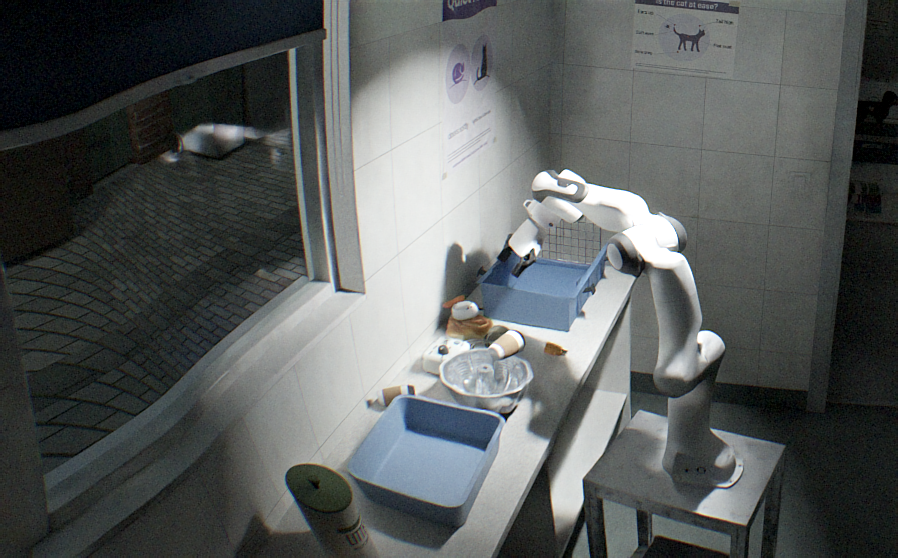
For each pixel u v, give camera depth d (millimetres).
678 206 3416
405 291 2073
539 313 2406
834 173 3376
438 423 1773
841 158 3367
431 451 1684
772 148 3372
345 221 1811
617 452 2078
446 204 2359
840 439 3345
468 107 2494
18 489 624
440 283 2317
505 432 1846
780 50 3312
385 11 1910
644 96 3348
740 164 3384
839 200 3393
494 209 2774
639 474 1994
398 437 1693
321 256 1775
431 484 1555
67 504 710
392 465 1578
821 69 3321
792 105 3344
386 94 1946
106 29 852
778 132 3361
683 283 1973
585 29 3311
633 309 3491
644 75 3335
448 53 2314
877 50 5936
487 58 2626
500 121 2792
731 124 3359
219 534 864
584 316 2535
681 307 1964
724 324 3494
